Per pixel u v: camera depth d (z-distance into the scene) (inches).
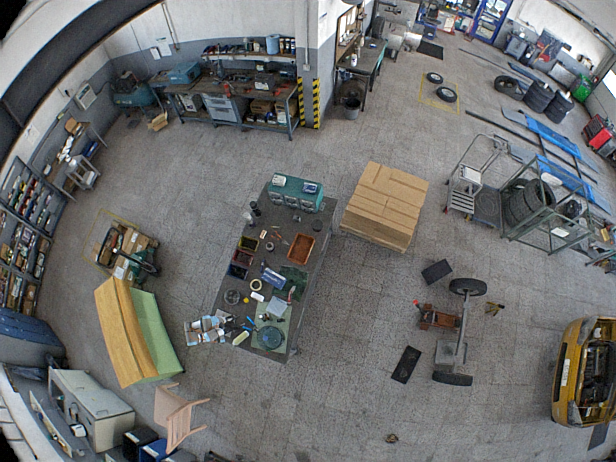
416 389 100.57
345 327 109.07
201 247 114.74
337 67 133.27
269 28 97.17
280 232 88.11
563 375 82.25
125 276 89.38
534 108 201.70
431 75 191.48
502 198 144.16
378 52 143.81
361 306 113.56
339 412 93.45
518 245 136.13
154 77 118.90
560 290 127.70
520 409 97.39
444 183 146.27
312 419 90.76
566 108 182.41
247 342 72.29
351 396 97.01
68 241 99.26
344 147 148.20
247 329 73.57
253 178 133.33
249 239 85.24
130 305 73.26
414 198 115.98
